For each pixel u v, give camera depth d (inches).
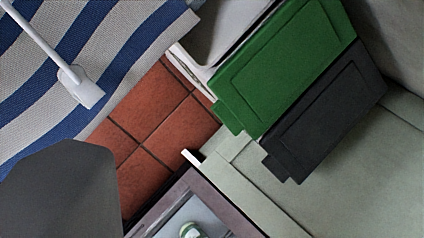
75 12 21.98
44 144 23.80
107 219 7.91
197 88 76.45
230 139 76.76
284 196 70.38
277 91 55.41
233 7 52.43
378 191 65.96
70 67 20.57
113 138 72.99
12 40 21.19
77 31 22.38
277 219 69.07
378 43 65.41
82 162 7.96
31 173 7.55
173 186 77.39
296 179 63.66
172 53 57.21
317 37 54.90
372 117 70.27
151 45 24.31
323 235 66.30
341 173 68.72
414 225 62.72
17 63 21.70
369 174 67.27
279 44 52.73
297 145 60.71
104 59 23.54
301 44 54.21
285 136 59.04
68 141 8.60
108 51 23.47
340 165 69.21
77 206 6.93
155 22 24.02
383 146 68.08
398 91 70.01
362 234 64.56
